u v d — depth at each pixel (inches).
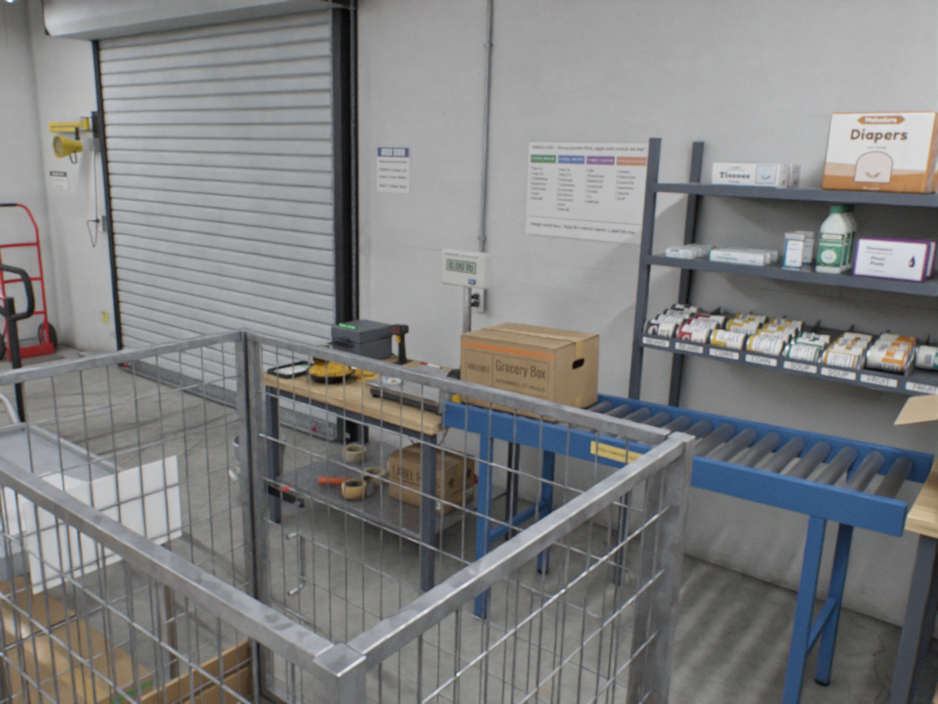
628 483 37.23
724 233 122.97
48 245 262.97
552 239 142.47
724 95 119.31
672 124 125.07
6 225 251.58
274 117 179.91
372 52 161.20
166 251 217.09
